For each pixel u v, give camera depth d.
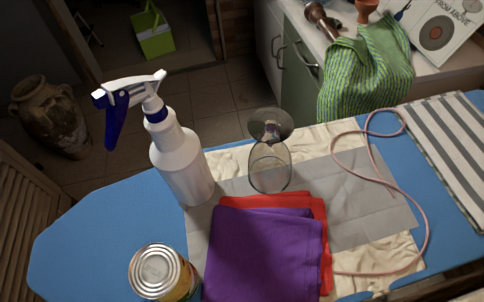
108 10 3.013
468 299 0.251
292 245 0.427
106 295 0.415
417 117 0.567
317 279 0.390
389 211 0.459
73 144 1.510
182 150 0.386
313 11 0.805
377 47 0.701
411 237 0.427
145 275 0.341
